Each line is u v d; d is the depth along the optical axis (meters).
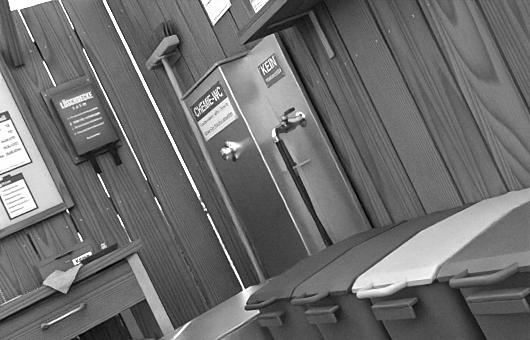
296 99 2.131
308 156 2.204
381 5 1.721
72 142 2.891
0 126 2.814
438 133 1.736
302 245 2.232
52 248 2.824
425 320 1.252
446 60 1.629
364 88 1.902
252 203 2.404
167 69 2.754
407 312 1.230
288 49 2.118
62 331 2.249
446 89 1.655
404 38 1.702
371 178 2.041
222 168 2.488
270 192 2.266
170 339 2.188
